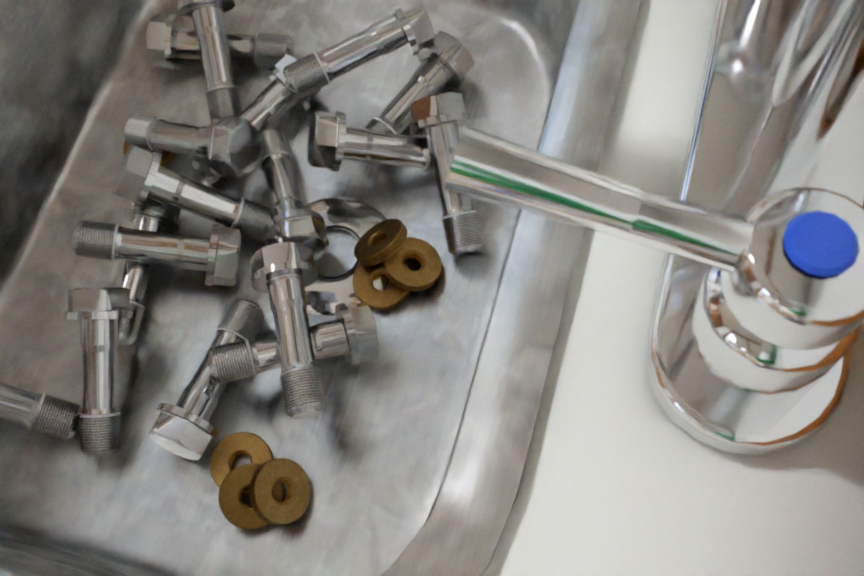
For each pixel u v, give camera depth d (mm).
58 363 415
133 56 478
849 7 196
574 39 284
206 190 410
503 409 241
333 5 481
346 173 441
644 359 247
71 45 442
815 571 223
